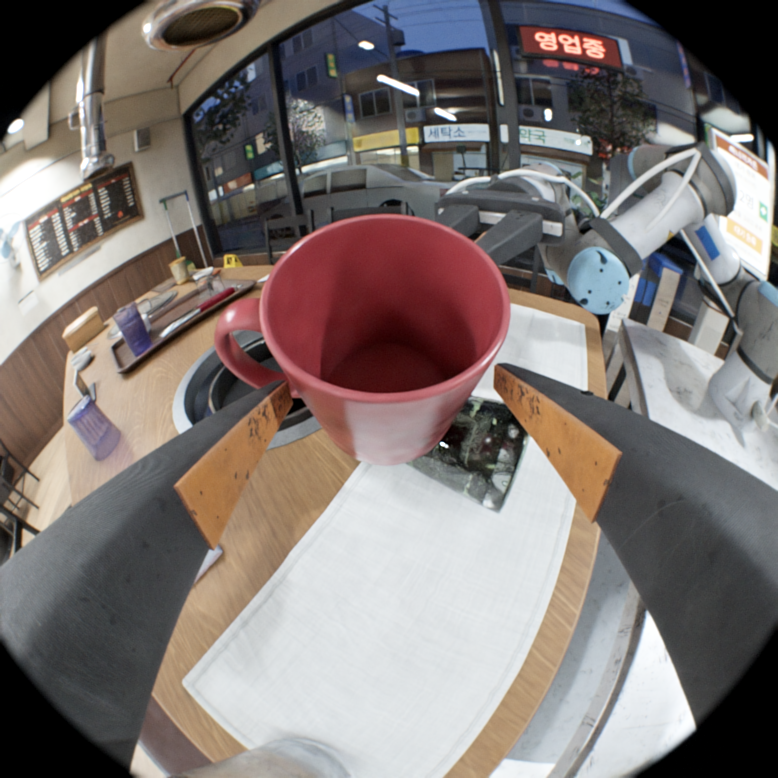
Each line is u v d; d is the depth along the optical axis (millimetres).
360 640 146
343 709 104
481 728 82
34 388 1164
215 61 882
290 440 291
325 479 254
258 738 75
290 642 143
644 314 825
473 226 212
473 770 53
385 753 74
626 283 186
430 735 84
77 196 986
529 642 127
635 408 288
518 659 119
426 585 174
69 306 1368
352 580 182
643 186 203
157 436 311
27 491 912
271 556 198
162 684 90
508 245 163
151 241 1922
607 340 946
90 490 238
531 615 142
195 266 2486
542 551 178
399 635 147
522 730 73
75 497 225
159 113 1190
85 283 1453
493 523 204
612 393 1123
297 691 113
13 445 934
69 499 948
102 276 1592
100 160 358
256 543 207
